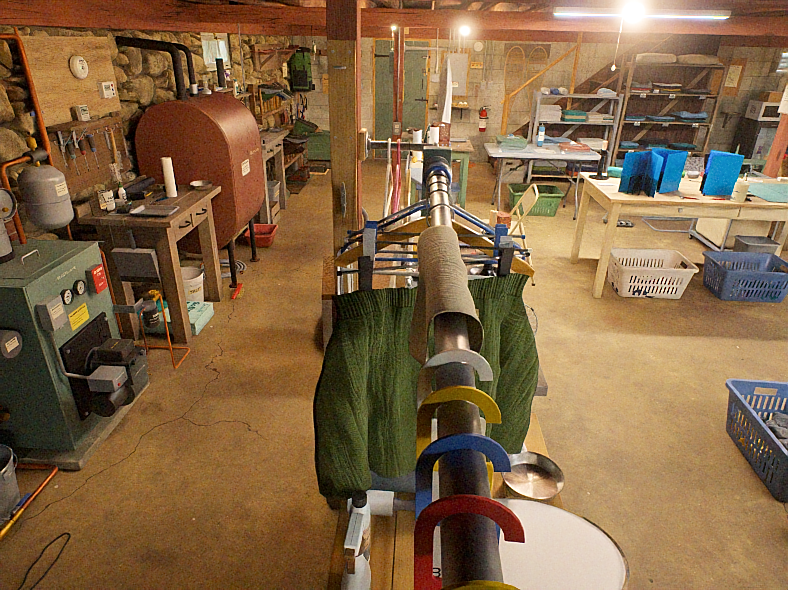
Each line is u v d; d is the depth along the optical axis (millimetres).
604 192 3875
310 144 8238
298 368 3135
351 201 1661
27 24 2657
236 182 3745
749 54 7711
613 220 3823
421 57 7965
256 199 4236
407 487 1215
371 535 1115
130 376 2438
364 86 8194
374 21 4599
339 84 1510
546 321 3735
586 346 3438
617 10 3833
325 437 989
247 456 2469
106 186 3494
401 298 895
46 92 2759
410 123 8414
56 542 2031
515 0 1424
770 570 1990
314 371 3111
